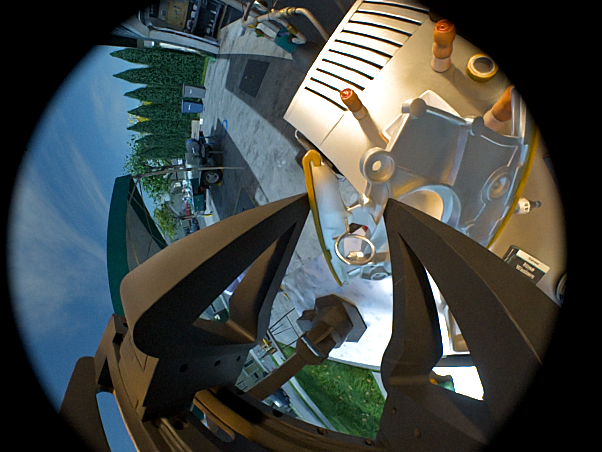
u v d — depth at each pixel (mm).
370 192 51
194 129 4183
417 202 182
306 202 61
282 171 1525
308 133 300
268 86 1110
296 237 60
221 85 1932
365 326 319
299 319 506
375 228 63
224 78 1739
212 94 2465
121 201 854
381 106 151
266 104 1272
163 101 2924
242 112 1702
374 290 283
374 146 202
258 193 2087
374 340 310
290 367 275
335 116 228
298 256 1810
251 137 1754
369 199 52
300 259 1797
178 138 4999
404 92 108
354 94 133
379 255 76
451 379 137
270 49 770
